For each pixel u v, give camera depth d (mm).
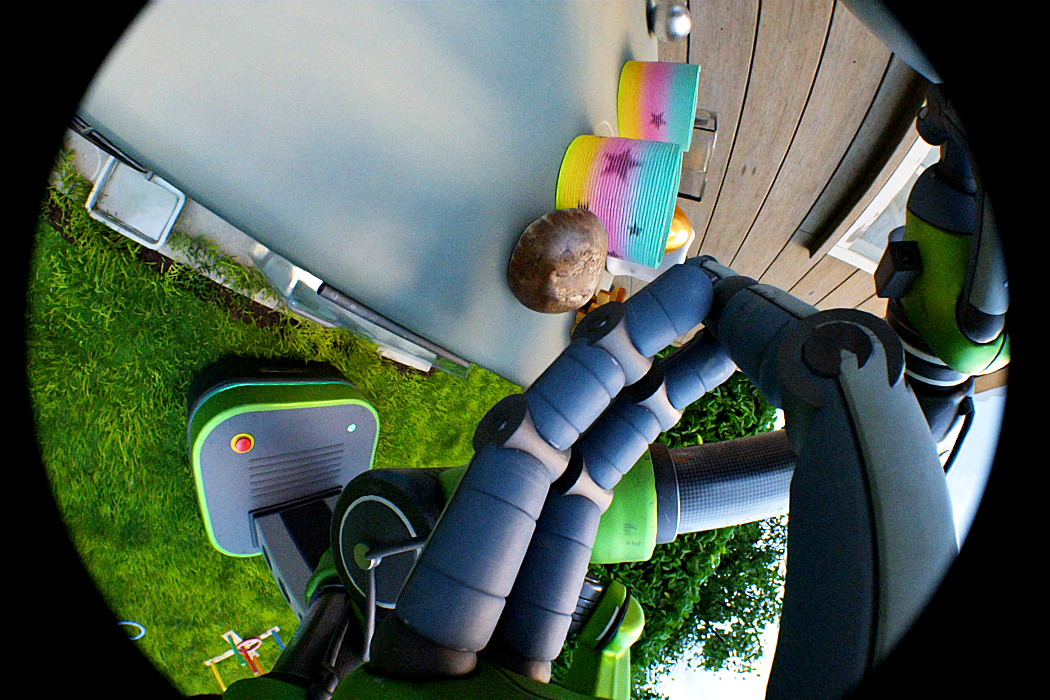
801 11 122
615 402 71
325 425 527
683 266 56
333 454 562
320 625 87
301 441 477
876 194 243
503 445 52
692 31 262
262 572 569
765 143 364
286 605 682
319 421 510
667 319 56
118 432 219
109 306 196
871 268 359
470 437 1672
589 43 96
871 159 217
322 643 74
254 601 539
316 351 691
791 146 330
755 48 225
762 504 90
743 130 373
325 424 526
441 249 78
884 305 403
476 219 86
